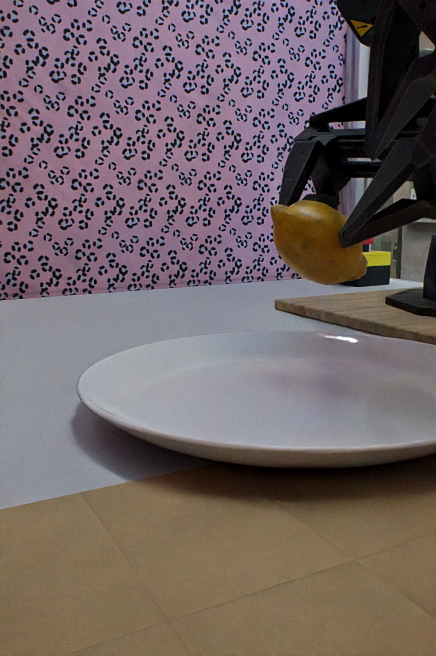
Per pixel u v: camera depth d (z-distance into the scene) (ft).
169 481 0.994
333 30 3.616
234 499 0.930
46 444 1.160
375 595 0.697
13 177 2.958
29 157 2.976
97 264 3.211
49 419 1.298
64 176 3.064
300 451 0.896
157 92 3.206
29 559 0.777
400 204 1.324
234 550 0.792
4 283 3.019
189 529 0.845
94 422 1.276
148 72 3.168
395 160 1.270
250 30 3.382
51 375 1.642
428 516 0.873
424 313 2.205
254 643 0.622
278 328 2.244
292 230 1.284
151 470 1.039
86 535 0.832
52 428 1.244
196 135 3.340
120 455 1.104
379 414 1.214
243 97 3.428
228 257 3.548
